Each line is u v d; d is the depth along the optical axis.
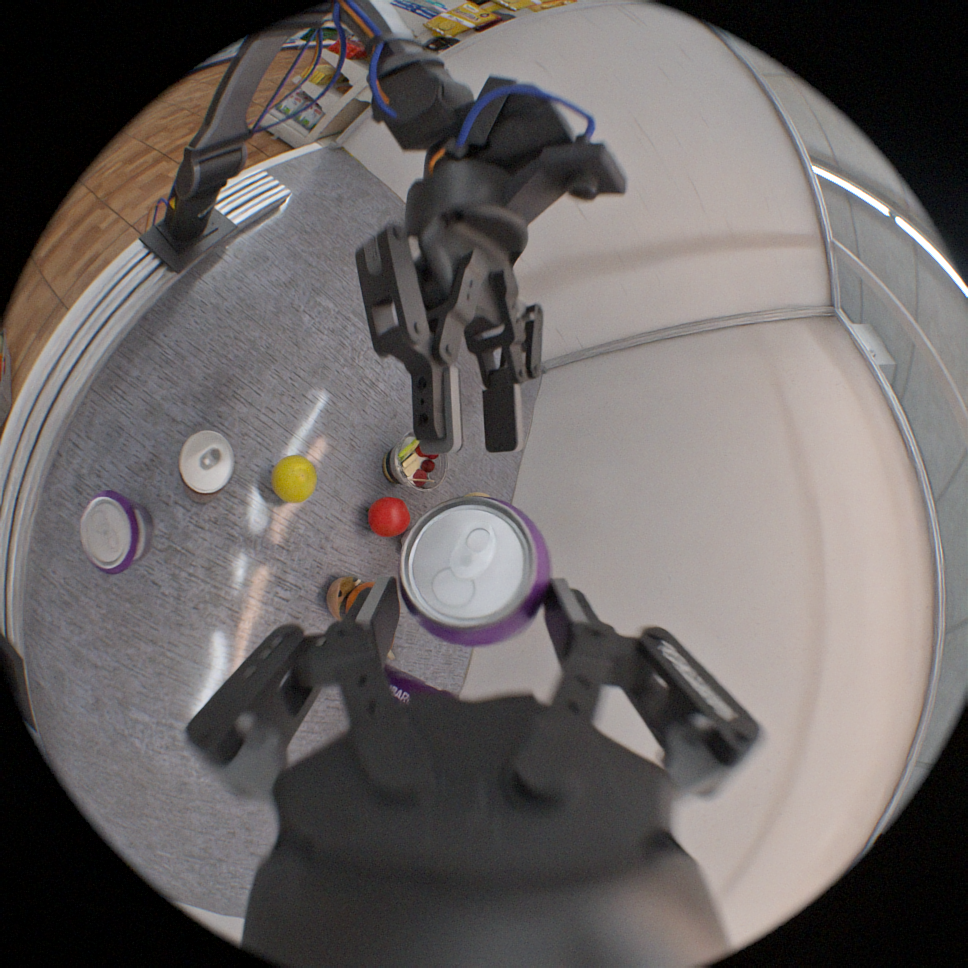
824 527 0.344
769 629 0.346
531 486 0.790
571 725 0.056
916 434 0.525
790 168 0.180
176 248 0.196
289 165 0.327
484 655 0.633
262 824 0.225
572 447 0.772
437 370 0.140
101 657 0.139
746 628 0.372
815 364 0.439
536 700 0.072
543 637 0.580
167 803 0.112
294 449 0.413
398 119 0.106
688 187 0.380
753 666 0.336
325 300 0.447
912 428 0.555
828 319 0.429
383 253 0.110
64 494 0.128
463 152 0.122
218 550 0.315
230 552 0.328
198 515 0.298
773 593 0.367
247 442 0.357
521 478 0.821
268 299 0.366
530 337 0.199
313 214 0.402
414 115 0.103
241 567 0.338
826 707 0.212
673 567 0.501
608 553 0.590
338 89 0.559
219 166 0.127
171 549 0.262
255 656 0.072
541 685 0.532
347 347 0.484
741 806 0.209
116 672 0.152
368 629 0.102
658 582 0.505
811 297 0.434
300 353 0.418
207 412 0.309
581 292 0.737
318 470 0.441
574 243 0.613
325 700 0.394
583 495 0.689
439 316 0.139
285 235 0.368
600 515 0.642
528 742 0.050
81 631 0.121
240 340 0.340
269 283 0.363
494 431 0.192
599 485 0.677
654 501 0.582
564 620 0.110
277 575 0.377
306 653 0.085
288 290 0.391
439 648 0.584
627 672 0.091
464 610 0.122
